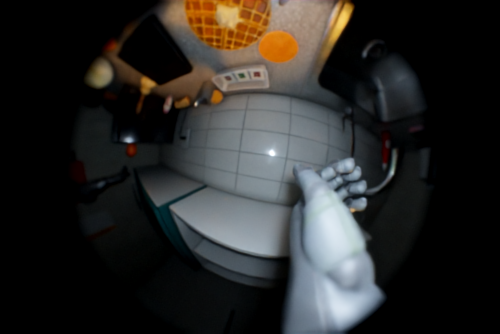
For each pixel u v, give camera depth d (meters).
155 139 0.275
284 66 0.134
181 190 0.317
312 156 0.305
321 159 0.296
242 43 0.067
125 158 0.220
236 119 0.358
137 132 0.156
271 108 0.317
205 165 0.424
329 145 0.279
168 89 0.187
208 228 0.176
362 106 0.105
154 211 0.137
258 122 0.339
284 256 0.116
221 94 0.314
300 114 0.292
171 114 0.327
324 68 0.118
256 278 0.270
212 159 0.409
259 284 0.220
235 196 0.389
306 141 0.304
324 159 0.292
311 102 0.267
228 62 0.137
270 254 0.124
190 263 0.217
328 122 0.263
